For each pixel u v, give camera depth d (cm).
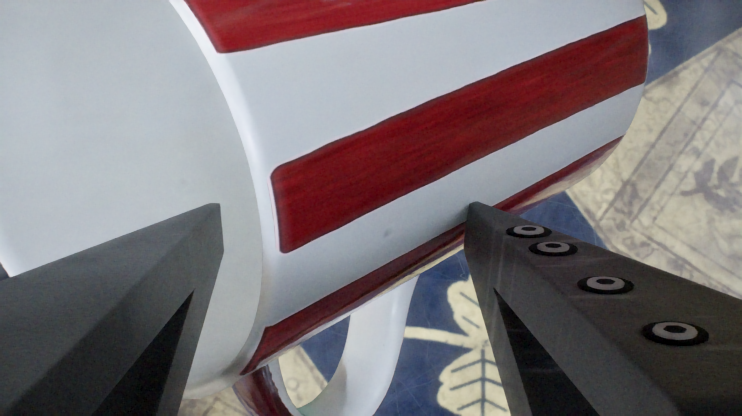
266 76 10.7
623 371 8.4
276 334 11.9
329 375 45.2
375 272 13.1
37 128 16.7
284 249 11.0
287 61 11.0
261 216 10.8
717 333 8.8
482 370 45.9
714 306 9.5
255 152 10.5
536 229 12.5
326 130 11.2
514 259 11.9
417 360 45.7
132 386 11.8
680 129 48.2
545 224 47.0
